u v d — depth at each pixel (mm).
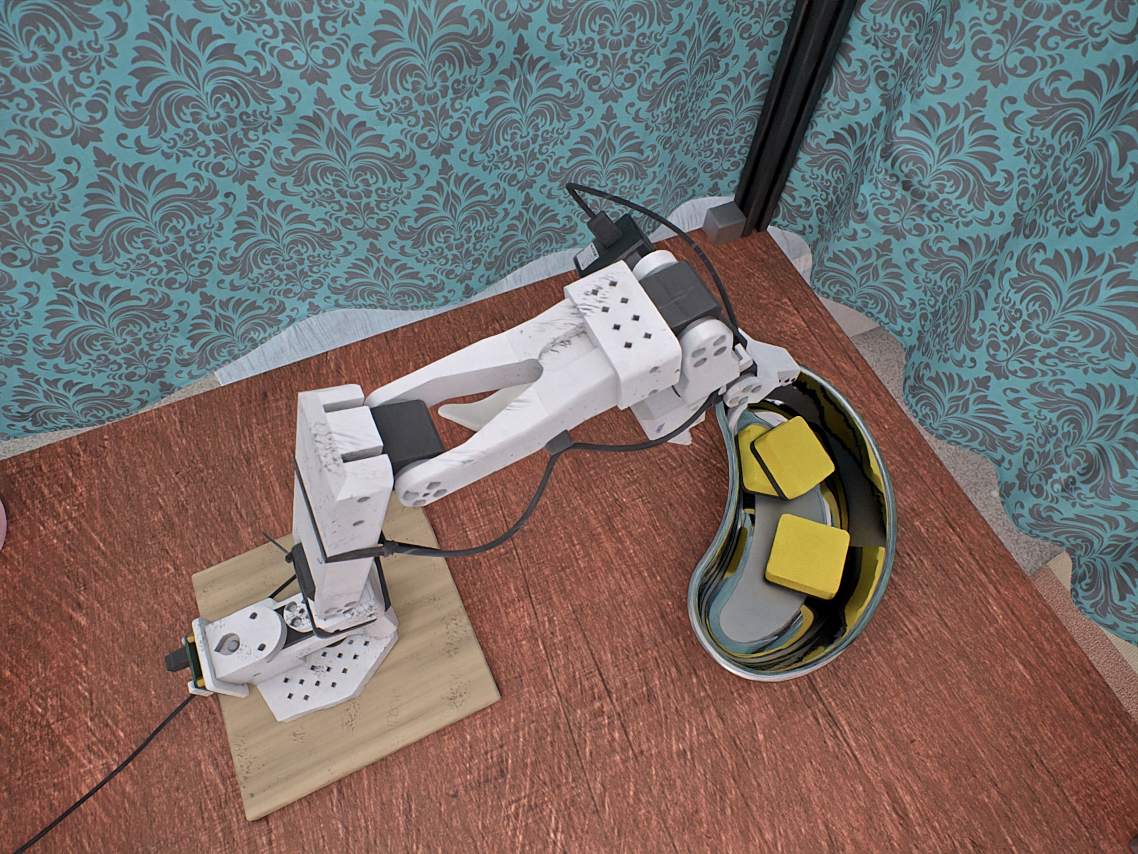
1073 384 445
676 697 461
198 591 481
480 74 447
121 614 489
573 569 503
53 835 424
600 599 493
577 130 526
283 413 566
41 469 543
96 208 420
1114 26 353
